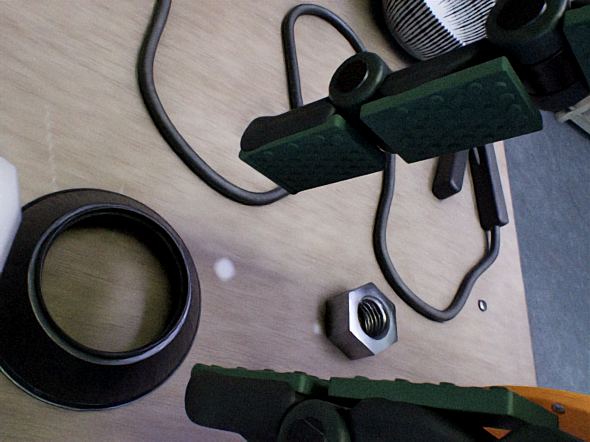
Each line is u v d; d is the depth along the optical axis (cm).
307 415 10.0
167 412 19.5
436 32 35.0
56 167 20.4
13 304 16.6
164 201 22.6
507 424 9.2
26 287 16.6
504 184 40.7
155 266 21.3
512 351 33.4
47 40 22.1
